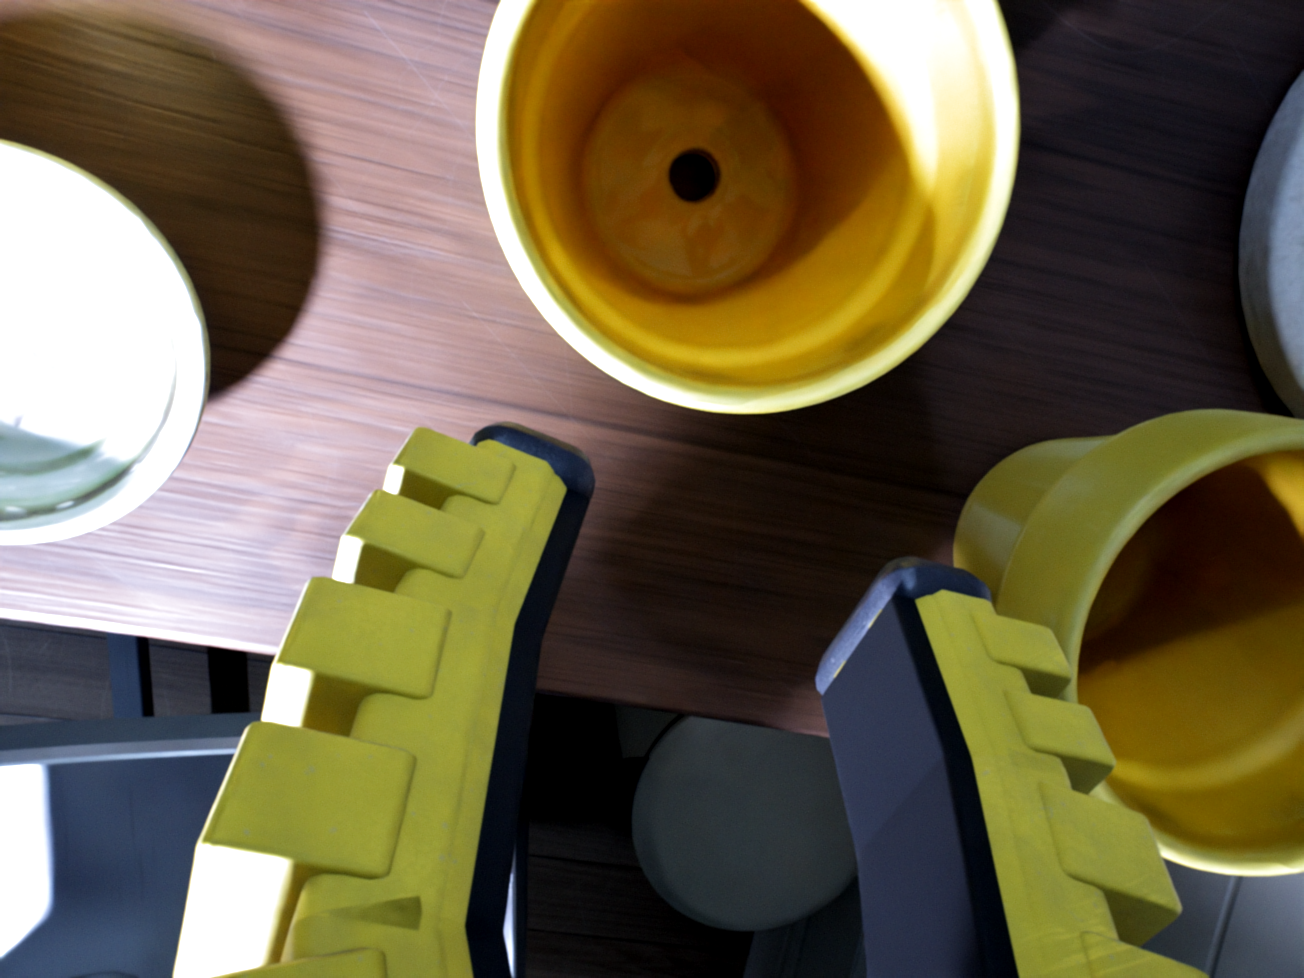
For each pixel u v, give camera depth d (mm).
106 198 234
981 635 104
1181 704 274
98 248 248
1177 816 237
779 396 190
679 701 304
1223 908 608
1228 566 280
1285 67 290
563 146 233
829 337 215
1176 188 293
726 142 264
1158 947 652
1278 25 288
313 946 58
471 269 271
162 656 1198
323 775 65
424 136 263
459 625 79
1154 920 85
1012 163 187
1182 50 285
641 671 301
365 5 255
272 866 60
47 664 1182
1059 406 302
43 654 1179
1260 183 288
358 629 75
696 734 909
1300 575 260
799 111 255
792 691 309
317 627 74
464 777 70
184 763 486
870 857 98
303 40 254
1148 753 258
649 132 261
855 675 110
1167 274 298
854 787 105
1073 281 294
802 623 305
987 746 92
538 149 204
